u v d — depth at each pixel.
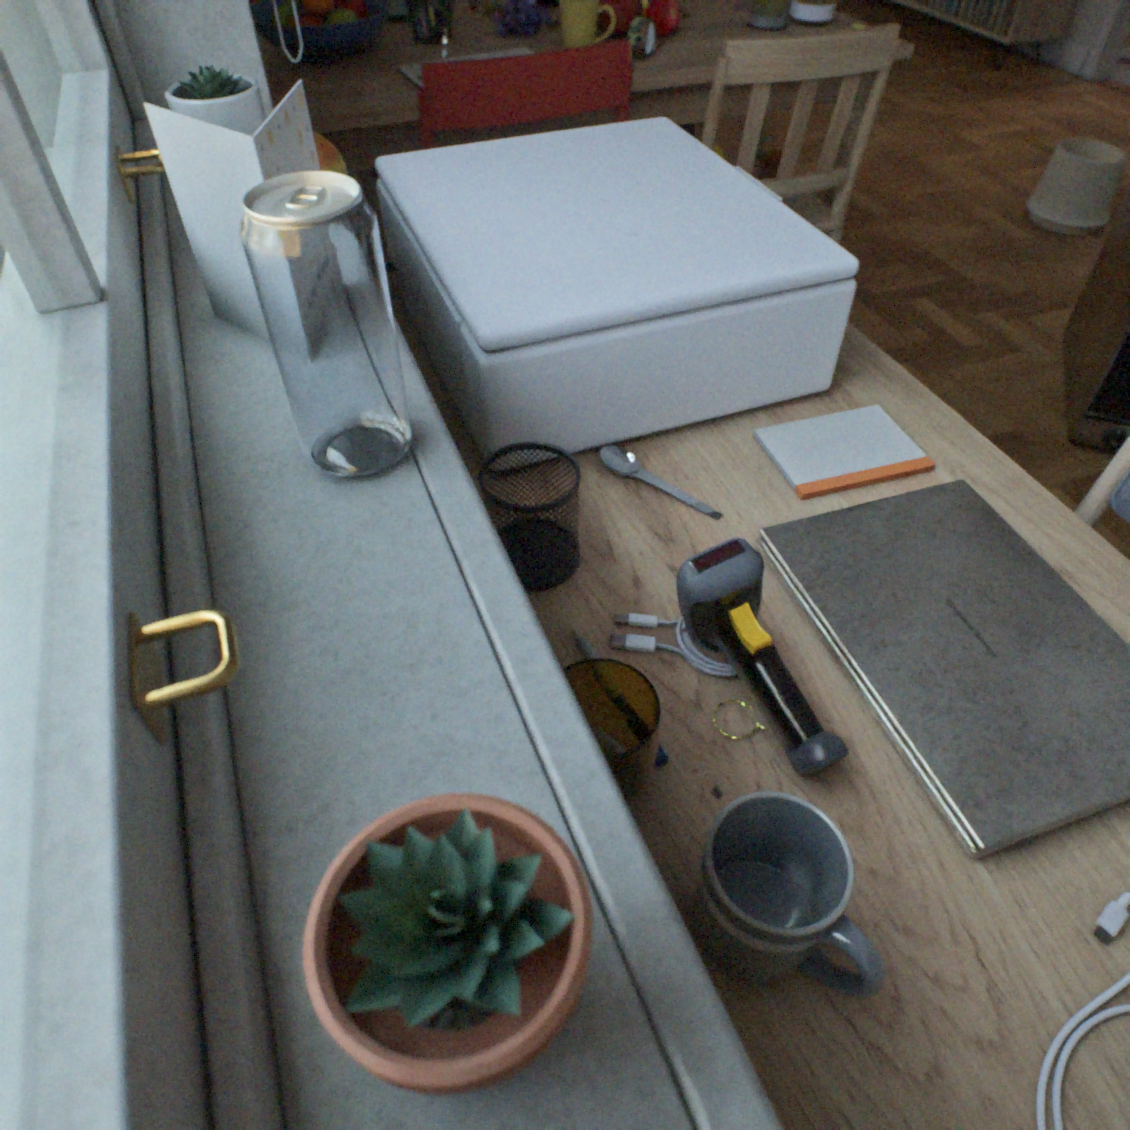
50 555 0.323
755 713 0.626
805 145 3.401
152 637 0.323
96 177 0.579
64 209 0.425
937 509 0.753
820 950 0.482
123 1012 0.211
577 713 0.379
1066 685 0.619
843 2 5.036
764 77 1.515
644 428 0.833
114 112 0.703
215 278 0.585
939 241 2.803
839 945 0.432
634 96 1.726
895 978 0.495
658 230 0.830
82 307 0.454
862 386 0.921
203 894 0.290
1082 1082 0.456
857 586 0.687
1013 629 0.656
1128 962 0.501
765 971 0.469
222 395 0.548
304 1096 0.273
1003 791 0.559
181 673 0.355
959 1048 0.469
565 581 0.718
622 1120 0.269
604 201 0.877
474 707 0.380
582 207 0.866
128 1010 0.213
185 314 0.619
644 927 0.312
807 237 0.821
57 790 0.253
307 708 0.379
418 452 0.508
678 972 0.301
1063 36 4.117
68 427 0.379
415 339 0.985
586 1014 0.291
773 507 0.784
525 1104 0.272
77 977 0.216
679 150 0.978
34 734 0.267
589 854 0.333
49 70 0.785
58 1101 0.196
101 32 0.765
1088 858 0.547
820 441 0.840
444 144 1.651
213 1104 0.246
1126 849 0.551
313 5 1.672
